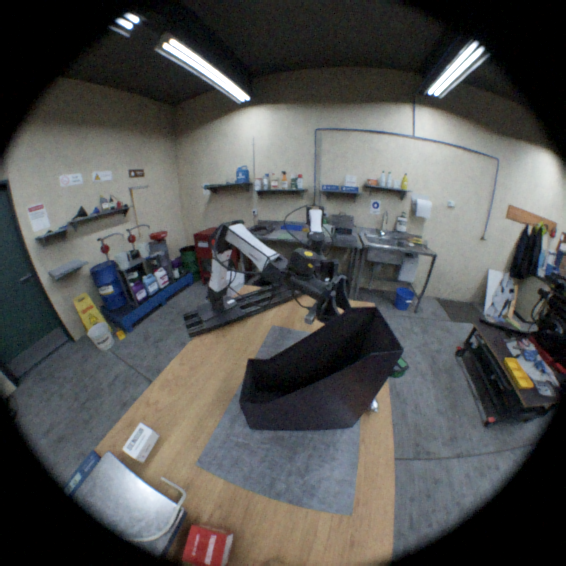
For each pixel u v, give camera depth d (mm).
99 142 1448
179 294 2745
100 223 1815
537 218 1322
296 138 2217
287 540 164
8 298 797
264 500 244
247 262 3381
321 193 2488
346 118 1896
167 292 2472
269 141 2332
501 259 1866
